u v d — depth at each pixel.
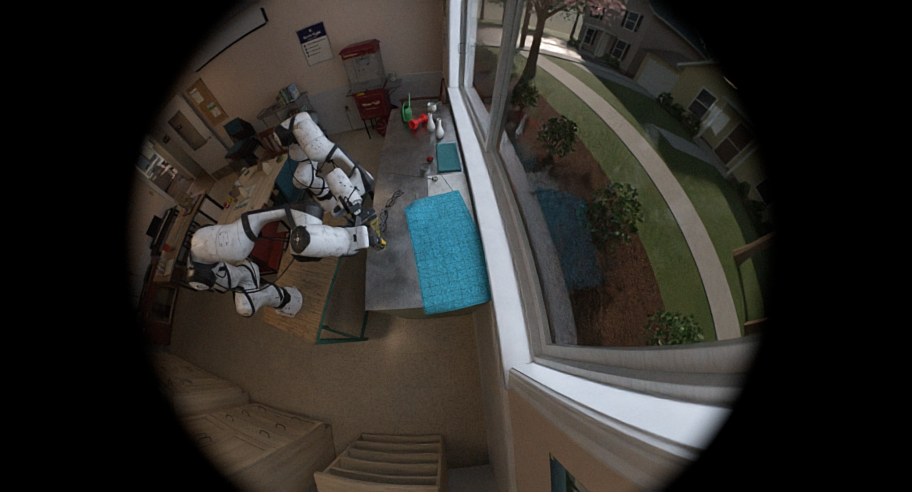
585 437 0.186
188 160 2.407
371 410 1.216
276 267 1.272
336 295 1.643
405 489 0.498
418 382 1.346
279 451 0.540
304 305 0.883
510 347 0.672
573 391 0.295
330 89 2.099
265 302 0.644
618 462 0.108
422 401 1.275
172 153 1.834
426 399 1.284
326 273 0.968
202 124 1.457
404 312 0.944
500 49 0.582
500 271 0.807
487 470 0.937
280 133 0.526
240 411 0.756
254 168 1.461
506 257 0.835
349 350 1.434
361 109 2.163
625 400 0.186
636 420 0.130
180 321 1.257
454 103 1.451
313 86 1.967
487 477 0.858
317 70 1.773
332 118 2.555
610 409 0.183
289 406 1.131
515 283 0.784
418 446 0.959
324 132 2.592
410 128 1.370
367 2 1.150
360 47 1.410
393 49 1.793
